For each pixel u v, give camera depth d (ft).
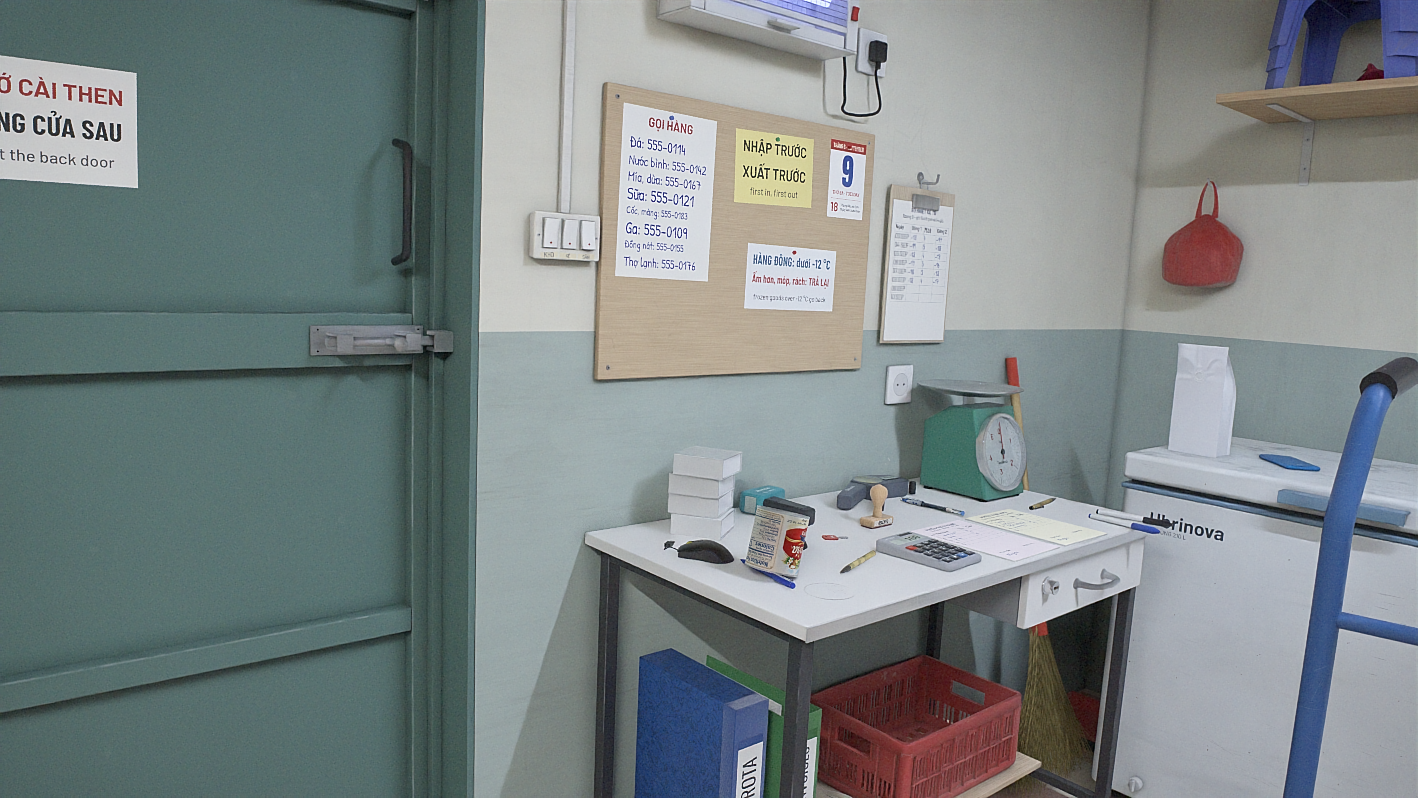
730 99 5.553
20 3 3.724
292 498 4.695
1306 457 7.050
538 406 4.990
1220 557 6.476
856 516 5.901
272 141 4.421
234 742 4.653
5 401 3.872
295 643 4.701
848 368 6.461
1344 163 7.480
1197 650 6.622
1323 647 2.744
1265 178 7.947
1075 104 7.957
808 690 4.185
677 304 5.446
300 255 4.572
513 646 5.078
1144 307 8.818
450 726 5.119
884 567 4.868
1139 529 5.793
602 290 5.107
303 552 4.763
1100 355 8.763
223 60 4.239
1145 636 6.911
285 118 4.444
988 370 7.609
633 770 5.736
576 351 5.097
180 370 4.214
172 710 4.448
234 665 4.522
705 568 4.724
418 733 5.200
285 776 4.841
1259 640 6.298
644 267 5.262
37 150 3.830
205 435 4.398
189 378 4.323
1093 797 6.413
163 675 4.319
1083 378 8.612
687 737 5.153
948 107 6.862
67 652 4.132
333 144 4.602
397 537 5.078
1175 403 7.074
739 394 5.898
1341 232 7.526
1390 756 5.715
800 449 6.315
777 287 5.933
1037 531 5.677
